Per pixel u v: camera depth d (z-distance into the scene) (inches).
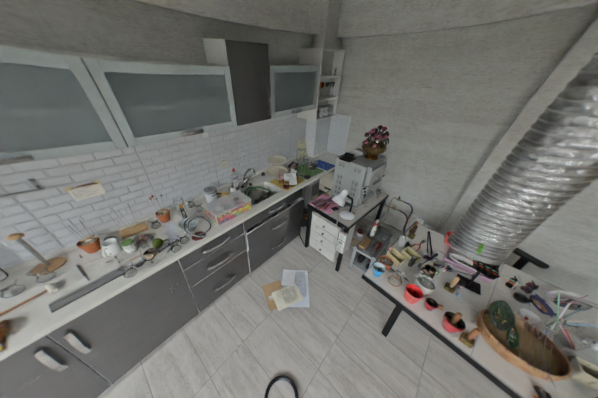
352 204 87.35
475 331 49.24
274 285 93.47
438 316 56.42
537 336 52.27
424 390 68.28
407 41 88.01
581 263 84.18
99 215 64.73
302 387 66.60
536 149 34.88
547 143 33.77
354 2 91.36
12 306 51.43
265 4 73.04
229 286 87.71
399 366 72.19
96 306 52.26
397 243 77.15
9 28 45.80
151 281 59.69
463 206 92.66
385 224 127.26
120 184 65.09
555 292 64.43
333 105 112.17
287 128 109.27
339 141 125.58
